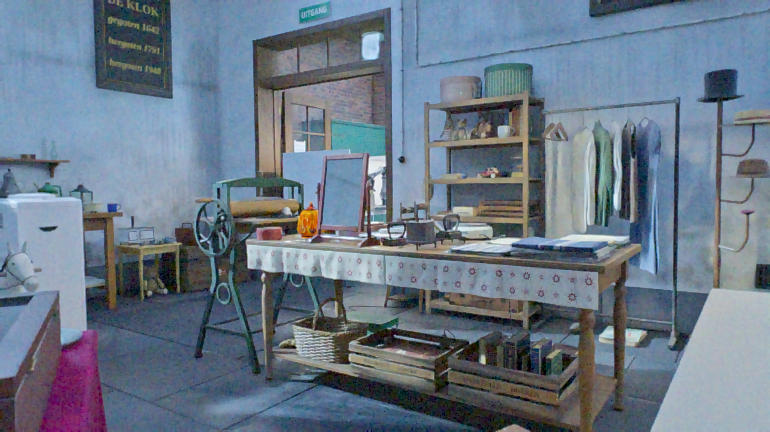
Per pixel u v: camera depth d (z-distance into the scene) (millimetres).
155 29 5477
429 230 2261
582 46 3881
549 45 3999
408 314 4252
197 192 5958
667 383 2726
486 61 4310
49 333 728
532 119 3923
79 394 714
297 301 4780
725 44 3386
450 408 2449
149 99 5460
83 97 4917
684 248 3569
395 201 4876
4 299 819
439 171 4602
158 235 5571
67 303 3165
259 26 5780
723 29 3388
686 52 3510
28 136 4547
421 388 2269
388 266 2272
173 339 3616
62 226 3133
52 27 4688
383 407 2466
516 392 2036
